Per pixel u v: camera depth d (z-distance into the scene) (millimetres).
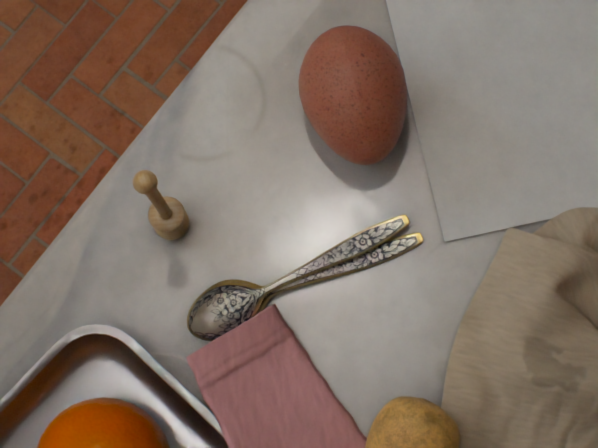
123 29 1702
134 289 719
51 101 1683
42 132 1675
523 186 727
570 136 733
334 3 753
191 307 709
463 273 719
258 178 732
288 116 739
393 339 711
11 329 715
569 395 674
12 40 1701
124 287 719
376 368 708
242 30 750
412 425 662
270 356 704
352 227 725
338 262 713
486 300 706
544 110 736
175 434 700
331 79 682
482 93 739
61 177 1661
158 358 711
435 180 728
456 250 721
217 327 702
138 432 674
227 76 744
